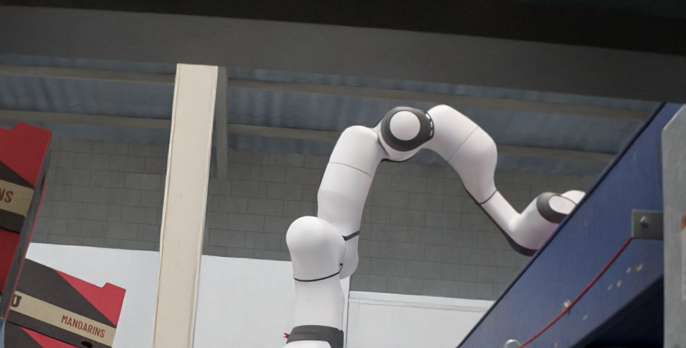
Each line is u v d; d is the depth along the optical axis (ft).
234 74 42.530
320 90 42.363
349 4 3.901
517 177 48.349
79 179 48.822
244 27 3.955
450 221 47.981
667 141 5.512
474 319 33.002
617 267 6.620
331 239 9.608
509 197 48.155
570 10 3.878
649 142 6.173
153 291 33.273
